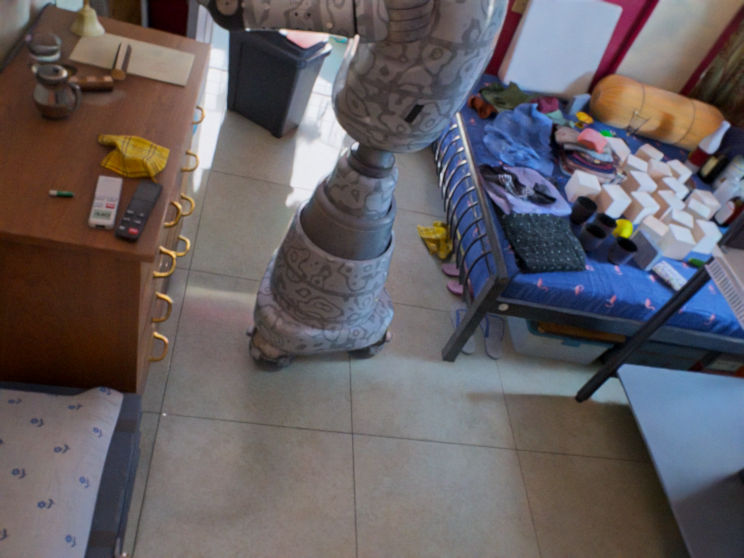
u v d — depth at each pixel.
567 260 2.059
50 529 1.098
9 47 1.450
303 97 2.833
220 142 2.745
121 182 1.228
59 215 1.143
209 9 1.087
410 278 2.524
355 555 1.688
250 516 1.672
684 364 2.523
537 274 2.039
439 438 2.036
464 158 2.550
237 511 1.670
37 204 1.145
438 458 1.983
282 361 1.891
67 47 1.513
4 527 1.070
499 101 2.735
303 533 1.685
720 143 3.137
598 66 3.119
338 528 1.725
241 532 1.636
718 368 2.558
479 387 2.241
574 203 2.290
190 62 1.628
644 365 2.505
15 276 1.181
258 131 2.890
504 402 2.229
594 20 2.877
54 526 1.105
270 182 2.666
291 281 1.780
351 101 1.335
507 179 2.208
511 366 2.362
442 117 1.359
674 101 2.975
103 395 1.344
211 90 3.002
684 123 2.990
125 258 1.149
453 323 2.407
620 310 2.141
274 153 2.813
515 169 2.412
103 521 1.235
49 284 1.204
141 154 1.304
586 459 2.167
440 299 2.494
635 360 2.471
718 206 2.627
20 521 1.085
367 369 2.139
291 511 1.717
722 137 3.144
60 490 1.149
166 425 1.774
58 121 1.318
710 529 1.834
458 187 2.580
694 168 2.949
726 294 1.686
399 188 2.929
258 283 2.251
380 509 1.803
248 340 2.066
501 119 2.611
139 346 1.395
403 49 1.210
